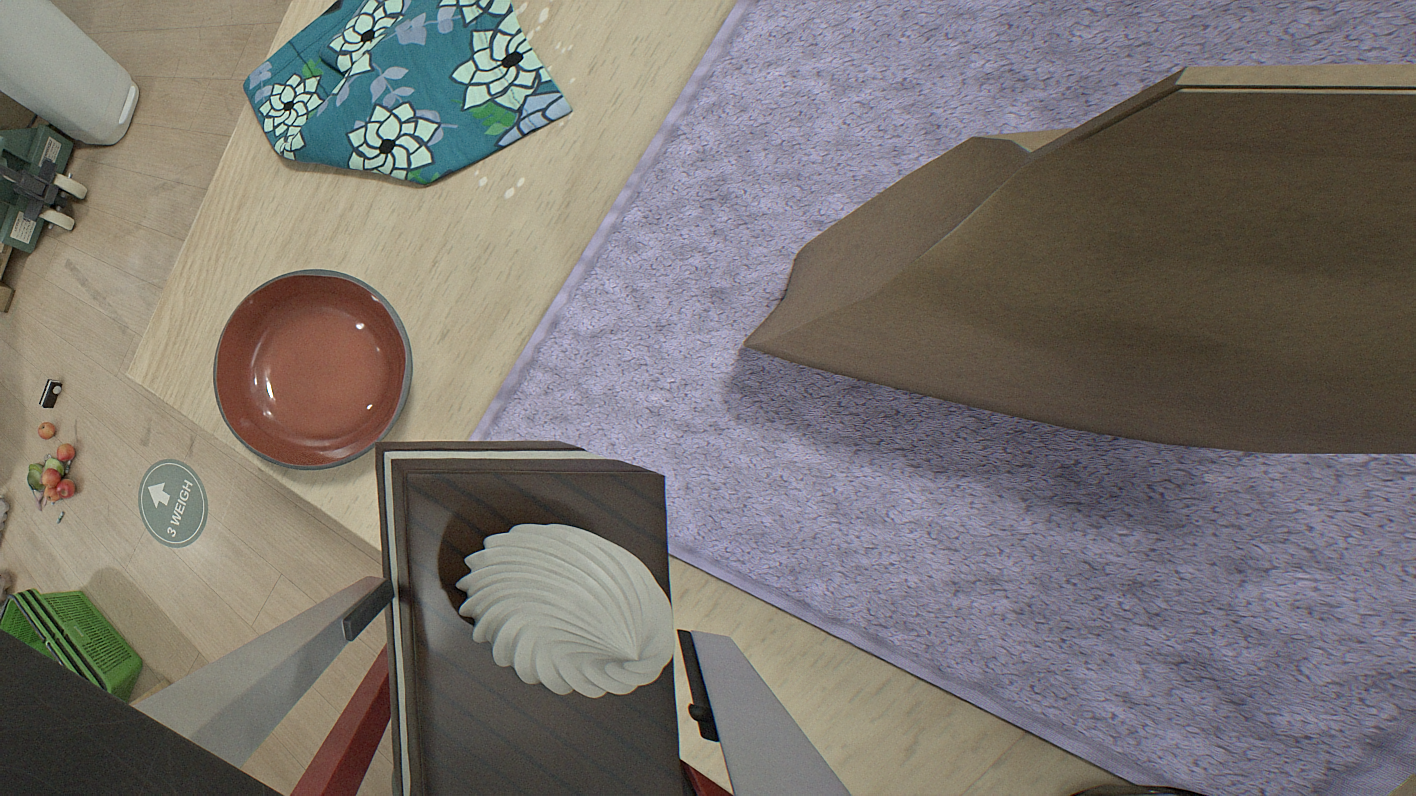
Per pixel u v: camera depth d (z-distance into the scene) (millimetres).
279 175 425
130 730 51
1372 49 152
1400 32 150
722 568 230
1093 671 170
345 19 398
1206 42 170
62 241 2060
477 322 313
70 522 1794
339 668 1120
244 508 1334
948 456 194
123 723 52
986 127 198
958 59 205
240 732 84
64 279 2015
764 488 224
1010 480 185
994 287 128
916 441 200
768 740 64
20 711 57
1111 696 167
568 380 276
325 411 364
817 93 229
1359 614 144
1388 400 103
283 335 392
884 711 199
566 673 89
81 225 1987
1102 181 107
